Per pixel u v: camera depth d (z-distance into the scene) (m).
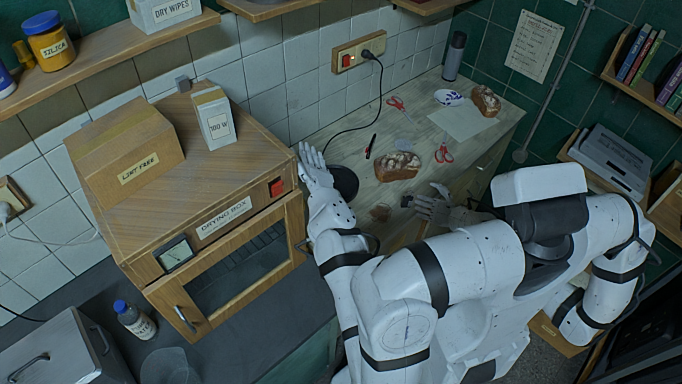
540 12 1.373
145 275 0.649
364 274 0.481
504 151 1.857
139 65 0.803
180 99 0.899
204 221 0.690
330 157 1.400
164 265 0.662
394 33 1.468
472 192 1.839
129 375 0.792
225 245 0.755
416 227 1.517
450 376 0.652
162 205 0.671
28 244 0.811
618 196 0.519
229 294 0.994
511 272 0.441
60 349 0.651
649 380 1.256
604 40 1.224
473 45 1.718
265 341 0.928
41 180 0.759
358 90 1.533
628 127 1.317
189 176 0.724
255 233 0.811
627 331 1.582
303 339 0.938
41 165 0.740
